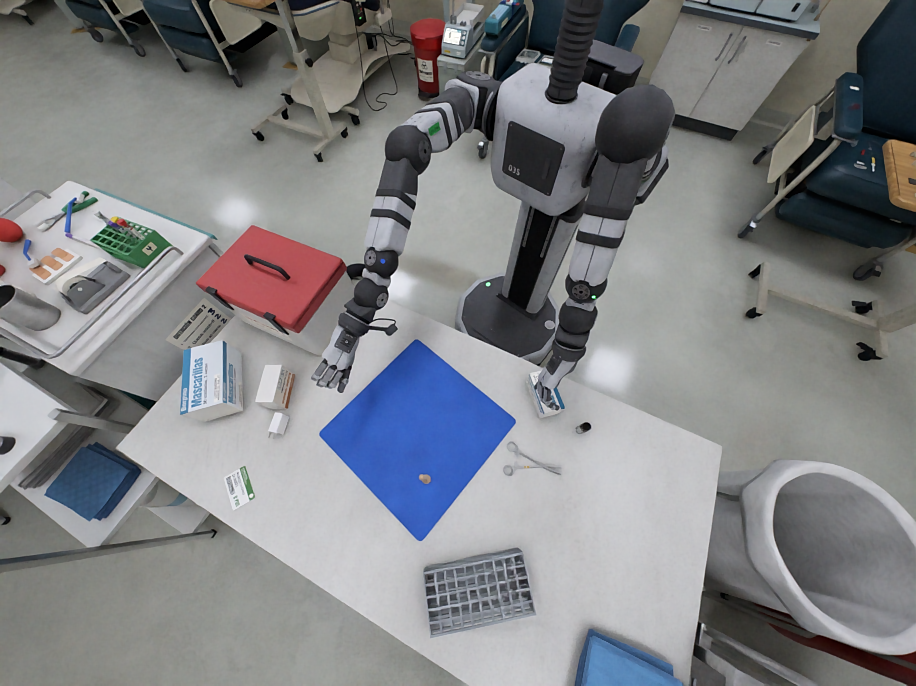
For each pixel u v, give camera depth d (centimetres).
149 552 134.4
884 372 168.1
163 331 84.8
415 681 117.0
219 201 224.0
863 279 189.0
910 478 145.7
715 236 208.9
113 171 238.4
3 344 176.6
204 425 83.1
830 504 83.6
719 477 98.7
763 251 203.5
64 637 122.2
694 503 75.0
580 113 63.6
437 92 274.7
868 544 77.7
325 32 220.3
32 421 72.6
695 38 210.8
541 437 81.6
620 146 39.8
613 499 75.4
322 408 84.9
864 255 202.1
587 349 174.3
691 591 67.7
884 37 157.9
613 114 38.9
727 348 174.4
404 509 74.4
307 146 249.5
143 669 118.3
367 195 225.8
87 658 119.5
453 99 66.7
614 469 78.3
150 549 134.9
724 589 91.6
